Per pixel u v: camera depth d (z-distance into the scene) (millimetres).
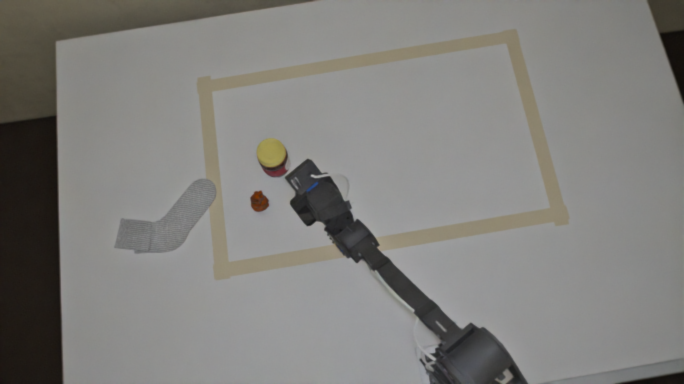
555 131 1466
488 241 1392
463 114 1484
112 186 1451
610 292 1353
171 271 1389
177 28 1572
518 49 1532
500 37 1543
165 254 1401
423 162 1451
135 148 1478
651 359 1309
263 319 1353
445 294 1360
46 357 2037
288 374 1318
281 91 1513
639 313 1338
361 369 1318
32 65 1888
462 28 1553
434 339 1332
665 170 1432
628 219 1400
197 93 1517
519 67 1517
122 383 1320
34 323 2070
